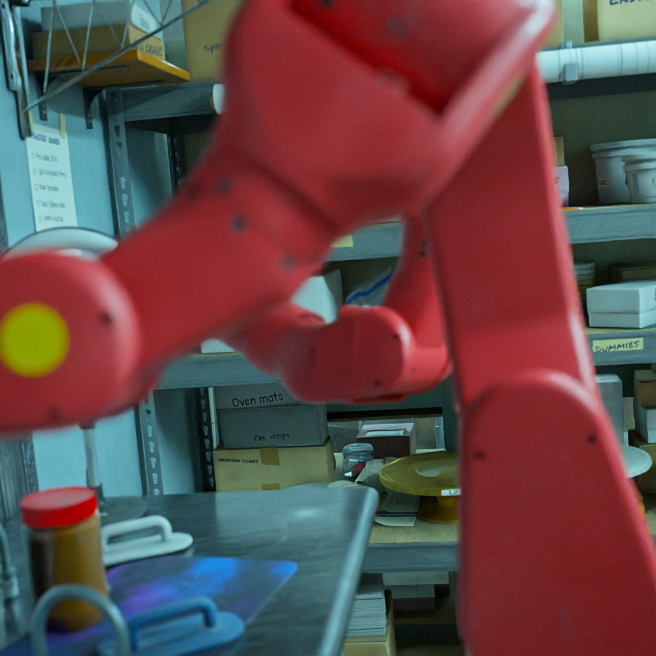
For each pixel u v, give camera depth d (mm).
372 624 2254
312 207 477
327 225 488
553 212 703
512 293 714
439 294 728
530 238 707
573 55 1886
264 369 1057
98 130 2079
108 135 2138
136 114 2079
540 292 711
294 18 476
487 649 702
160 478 2192
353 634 2259
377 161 467
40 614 881
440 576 2882
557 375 675
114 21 1723
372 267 2527
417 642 2631
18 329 443
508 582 692
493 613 697
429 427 5563
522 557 688
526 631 696
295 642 1007
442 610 2726
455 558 2131
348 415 2683
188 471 2584
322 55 471
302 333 1006
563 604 689
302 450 2490
